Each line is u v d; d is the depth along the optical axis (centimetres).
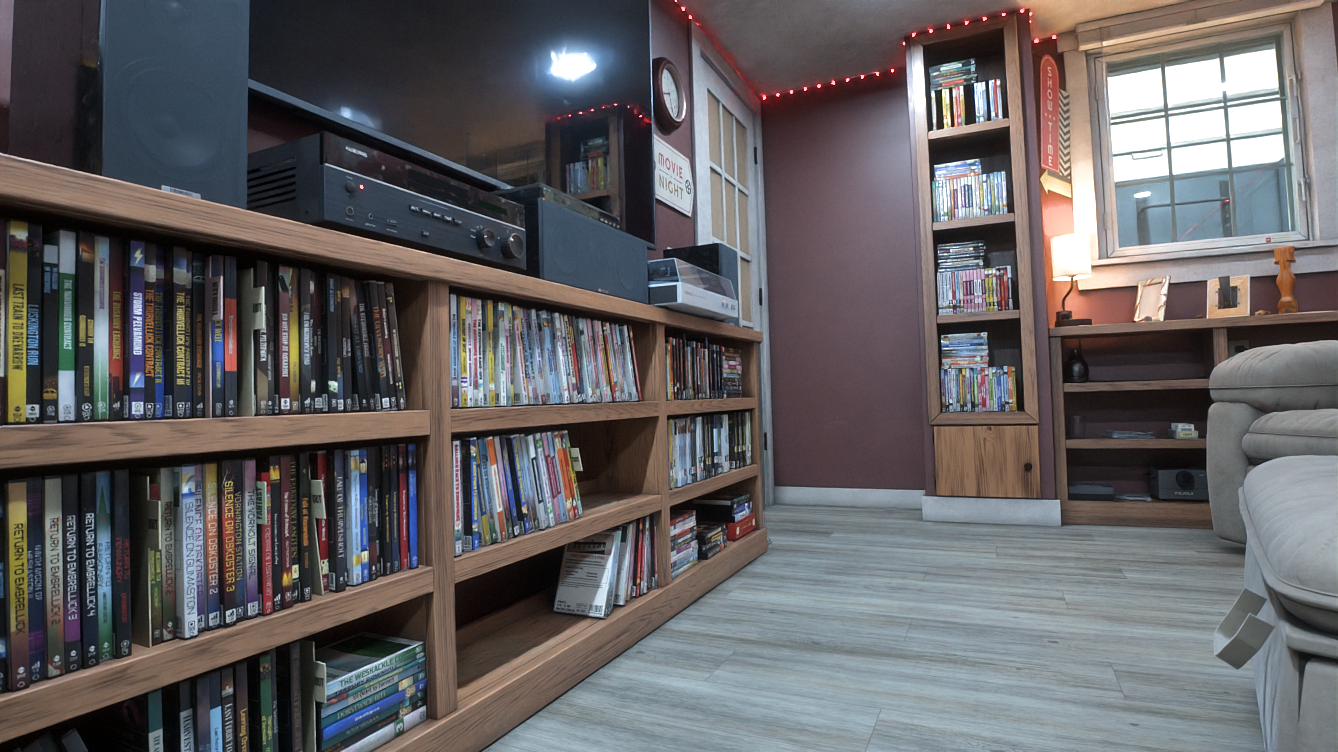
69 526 64.8
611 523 154.2
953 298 298.9
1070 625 162.1
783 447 360.7
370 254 95.3
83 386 66.3
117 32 69.9
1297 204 274.9
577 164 191.2
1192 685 126.4
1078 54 303.2
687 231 276.5
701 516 235.0
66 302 65.6
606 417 154.2
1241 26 282.4
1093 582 196.8
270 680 81.8
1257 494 97.2
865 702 125.9
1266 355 216.0
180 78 75.7
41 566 62.8
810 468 354.4
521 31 170.0
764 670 142.5
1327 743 58.2
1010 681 132.3
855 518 311.8
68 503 64.9
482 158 155.1
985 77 314.3
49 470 70.0
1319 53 265.7
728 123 331.6
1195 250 289.3
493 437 122.5
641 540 170.6
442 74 144.4
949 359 299.0
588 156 196.7
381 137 128.8
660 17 261.7
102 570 67.5
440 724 103.7
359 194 95.1
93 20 69.8
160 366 74.1
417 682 103.6
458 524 112.1
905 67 337.1
